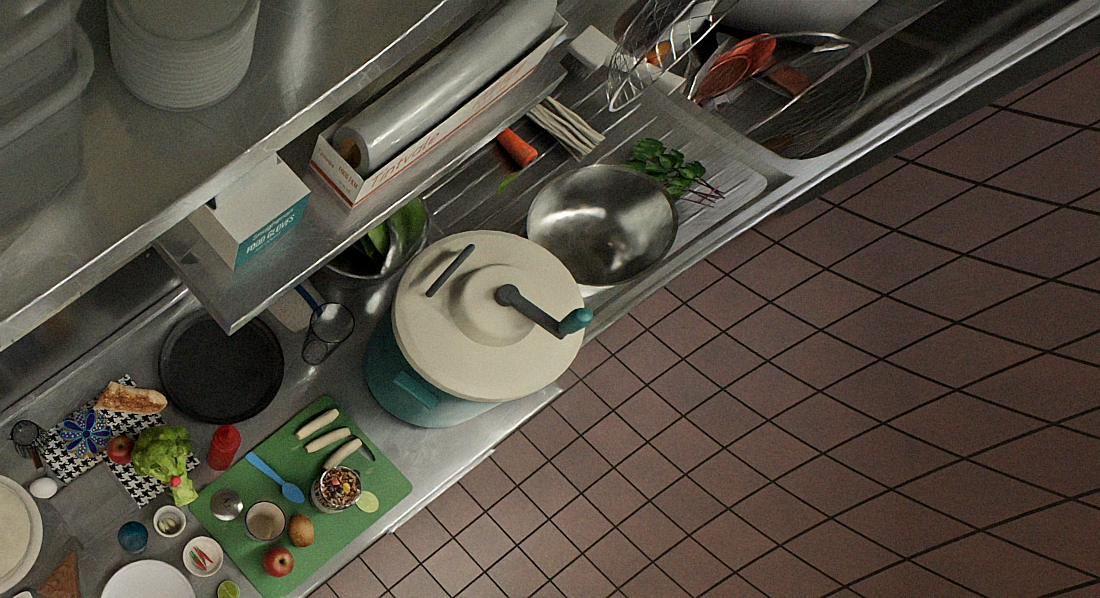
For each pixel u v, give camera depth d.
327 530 1.298
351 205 0.917
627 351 2.356
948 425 2.290
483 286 1.095
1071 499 2.244
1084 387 2.309
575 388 2.327
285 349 1.395
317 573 1.291
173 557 1.298
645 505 2.237
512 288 1.076
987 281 2.381
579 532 2.217
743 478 2.257
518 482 2.254
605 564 2.195
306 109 0.539
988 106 2.492
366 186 0.887
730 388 2.324
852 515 2.232
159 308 1.351
